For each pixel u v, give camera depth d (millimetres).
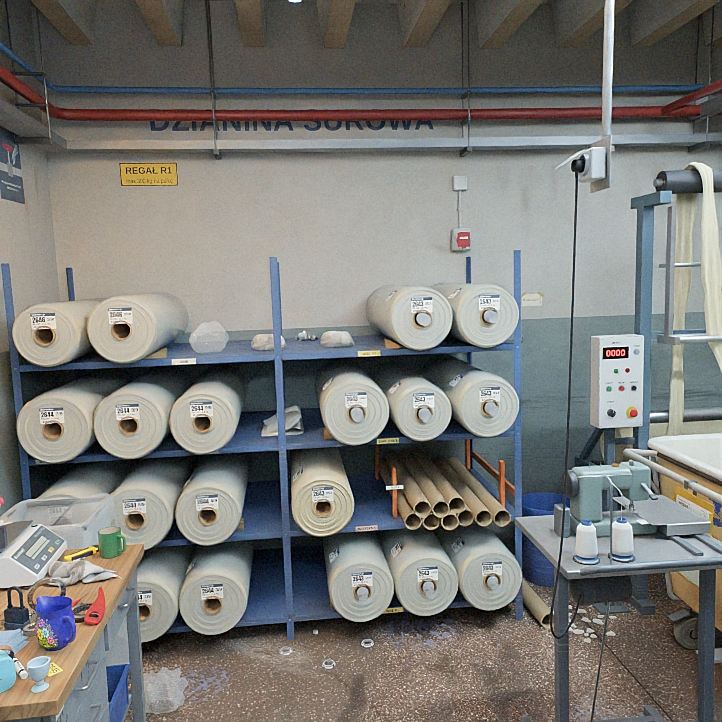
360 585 3289
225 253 4048
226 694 3000
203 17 3883
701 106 4120
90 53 3839
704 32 4208
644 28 4011
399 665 3173
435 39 4040
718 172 3320
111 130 3898
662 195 3233
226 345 3803
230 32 3908
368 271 4156
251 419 3927
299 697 2959
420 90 3952
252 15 3476
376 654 3270
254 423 3813
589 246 4295
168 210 3983
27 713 1695
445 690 2975
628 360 3397
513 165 4180
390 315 3172
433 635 3425
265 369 4156
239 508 3203
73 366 3155
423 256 4184
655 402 4470
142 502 3129
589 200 4260
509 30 3790
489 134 4142
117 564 2494
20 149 3503
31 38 3759
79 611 2140
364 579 3294
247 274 4077
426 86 4066
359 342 3731
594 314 4352
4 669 1741
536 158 4191
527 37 4100
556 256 4279
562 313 4327
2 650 1793
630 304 4371
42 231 3749
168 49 3882
